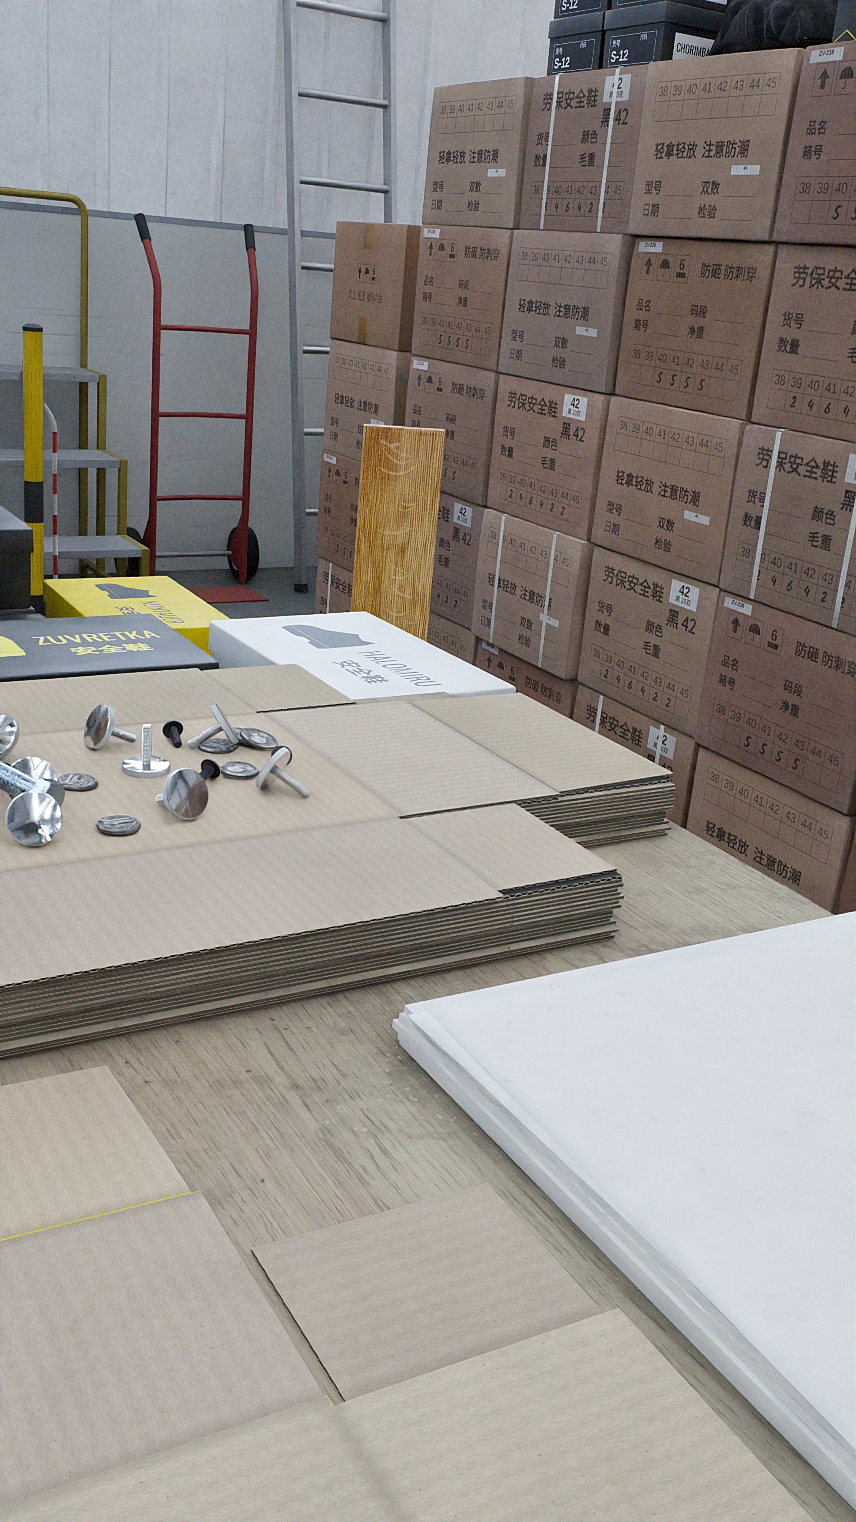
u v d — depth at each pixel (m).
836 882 2.497
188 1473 0.432
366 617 1.709
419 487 2.183
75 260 4.664
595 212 2.886
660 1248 0.519
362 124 5.012
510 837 0.830
